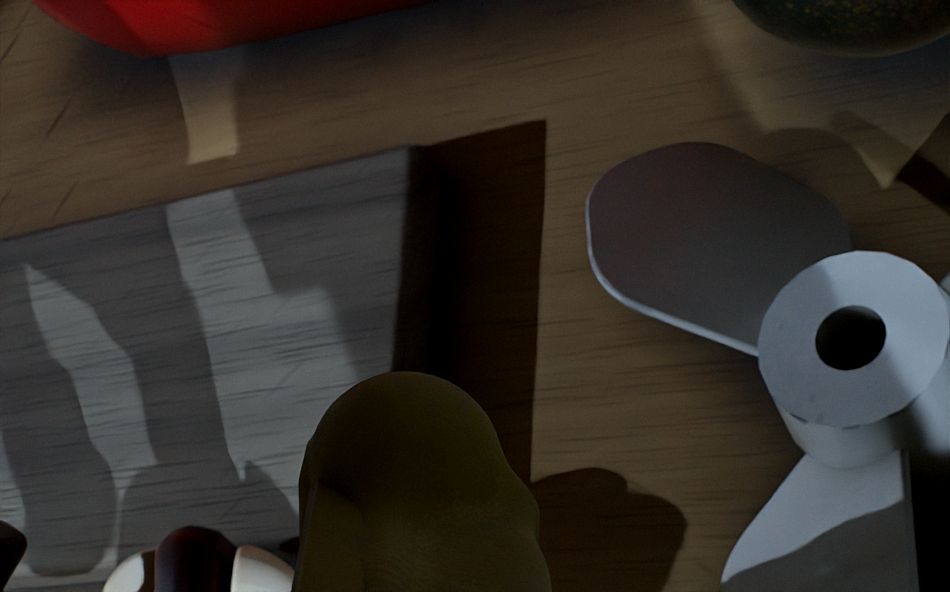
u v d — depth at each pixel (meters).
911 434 0.328
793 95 0.413
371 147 0.482
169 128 0.531
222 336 0.460
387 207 0.446
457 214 0.456
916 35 0.366
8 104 0.580
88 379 0.482
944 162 0.385
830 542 0.337
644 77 0.439
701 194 0.390
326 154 0.491
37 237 0.517
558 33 0.461
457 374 0.435
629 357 0.409
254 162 0.505
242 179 0.505
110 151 0.542
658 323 0.409
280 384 0.442
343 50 0.503
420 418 0.142
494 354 0.431
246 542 0.429
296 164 0.496
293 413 0.436
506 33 0.471
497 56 0.469
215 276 0.470
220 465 0.443
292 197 0.466
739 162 0.395
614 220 0.387
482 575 0.132
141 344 0.476
